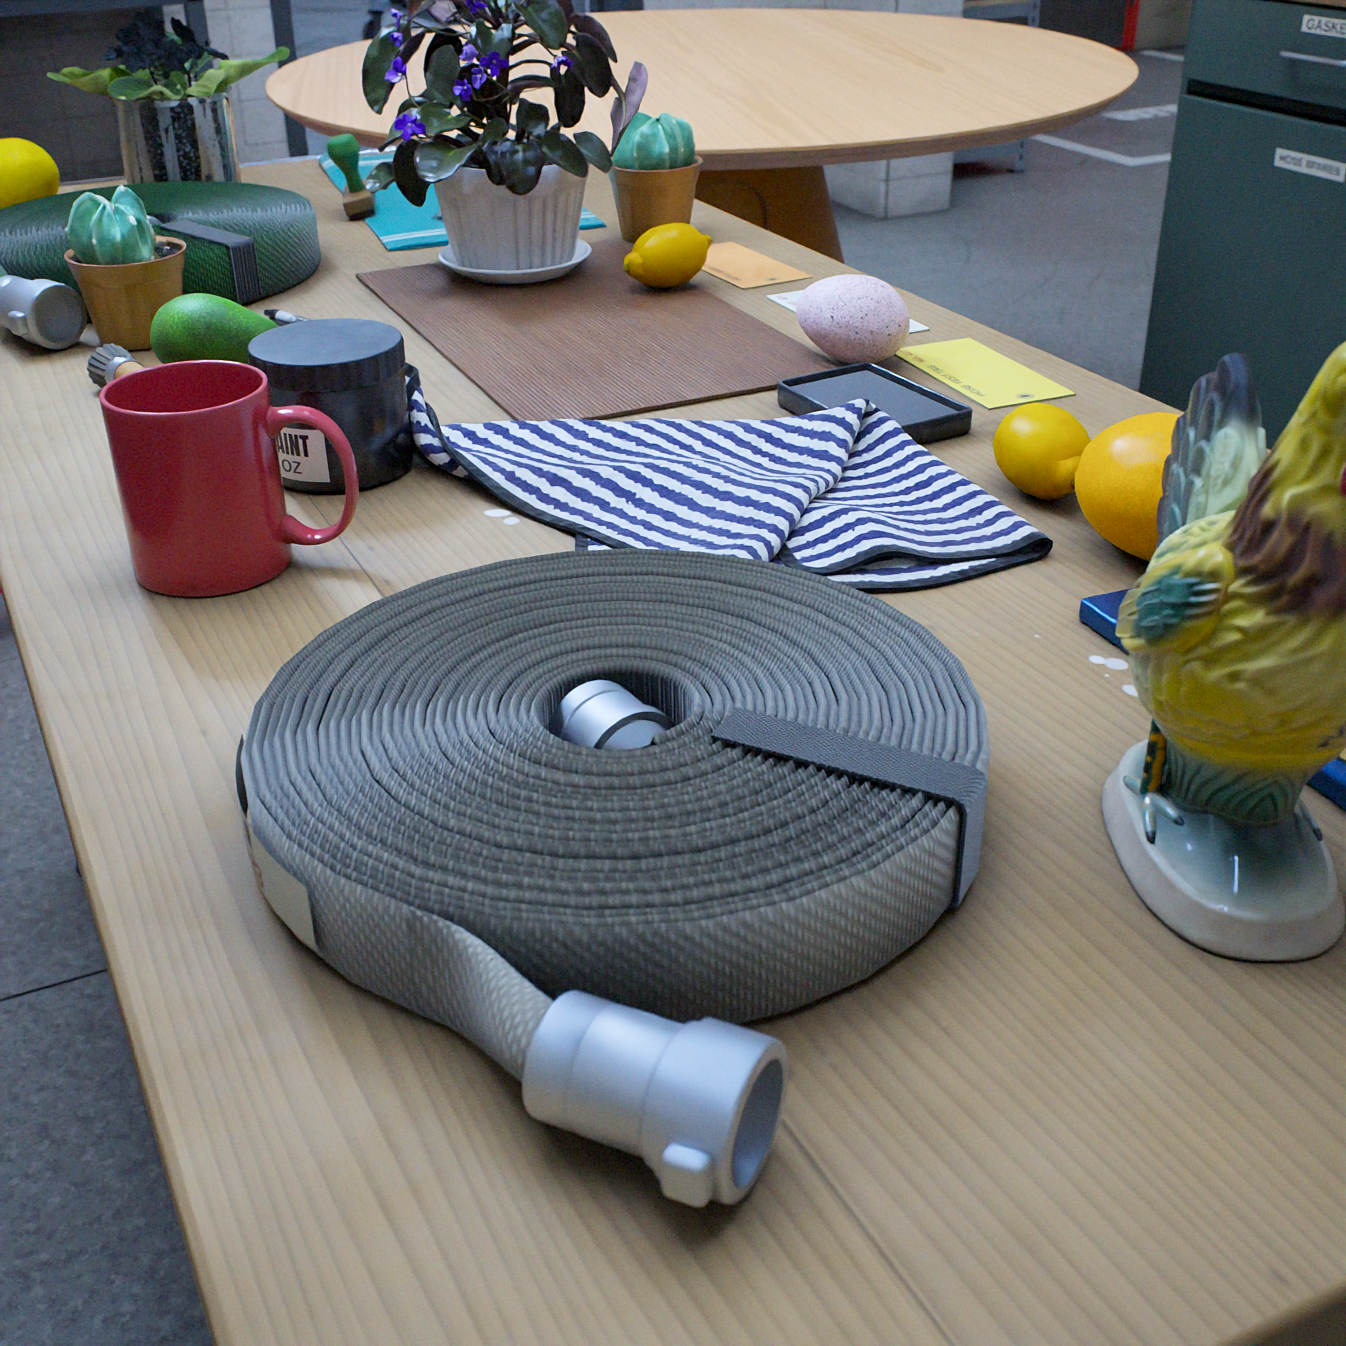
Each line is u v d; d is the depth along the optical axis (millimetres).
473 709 606
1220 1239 438
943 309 1201
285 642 756
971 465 930
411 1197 457
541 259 1265
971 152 5115
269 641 757
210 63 3508
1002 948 548
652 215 1367
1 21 3823
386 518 881
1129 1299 422
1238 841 549
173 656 746
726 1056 436
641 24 2989
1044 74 2406
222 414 759
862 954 524
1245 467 551
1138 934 553
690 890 504
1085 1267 431
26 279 1168
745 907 497
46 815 2062
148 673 732
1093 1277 428
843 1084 493
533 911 498
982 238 4505
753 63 2556
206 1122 485
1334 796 618
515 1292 428
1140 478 772
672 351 1115
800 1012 522
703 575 703
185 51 1453
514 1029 467
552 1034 454
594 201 1532
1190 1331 413
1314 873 548
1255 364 2813
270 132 4202
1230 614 484
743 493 854
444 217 1272
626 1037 450
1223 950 540
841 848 524
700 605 677
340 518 816
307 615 780
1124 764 620
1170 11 7430
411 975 511
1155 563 556
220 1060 508
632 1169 465
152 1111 492
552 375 1076
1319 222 2616
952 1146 470
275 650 749
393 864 520
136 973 546
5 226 1296
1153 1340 411
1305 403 458
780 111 2186
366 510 891
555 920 494
